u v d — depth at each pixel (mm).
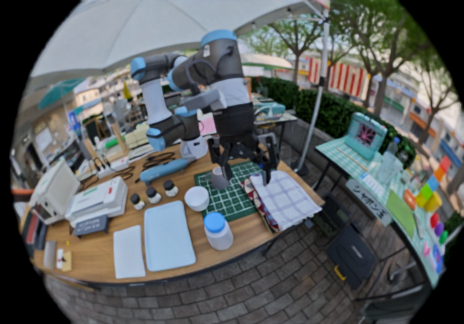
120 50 1171
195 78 195
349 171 477
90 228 210
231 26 1457
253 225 325
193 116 453
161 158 552
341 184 1252
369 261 557
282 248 850
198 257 255
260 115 939
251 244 285
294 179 450
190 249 265
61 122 1581
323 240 852
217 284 649
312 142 1521
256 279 680
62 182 209
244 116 192
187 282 637
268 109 939
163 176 462
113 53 1108
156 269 201
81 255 140
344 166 504
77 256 126
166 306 452
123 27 669
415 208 231
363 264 562
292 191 370
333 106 1122
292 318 413
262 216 345
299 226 982
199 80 203
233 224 327
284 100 1820
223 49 143
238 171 480
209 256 259
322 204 363
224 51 145
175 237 286
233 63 158
